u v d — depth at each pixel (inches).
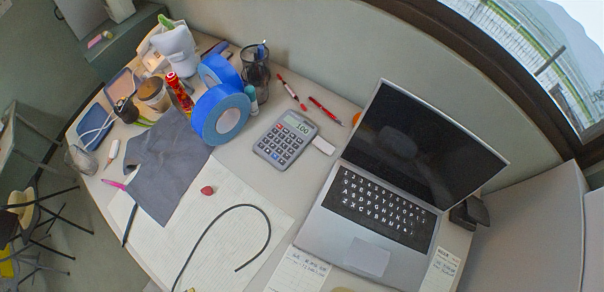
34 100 24.02
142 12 22.78
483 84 11.50
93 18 20.69
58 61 28.33
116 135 17.09
